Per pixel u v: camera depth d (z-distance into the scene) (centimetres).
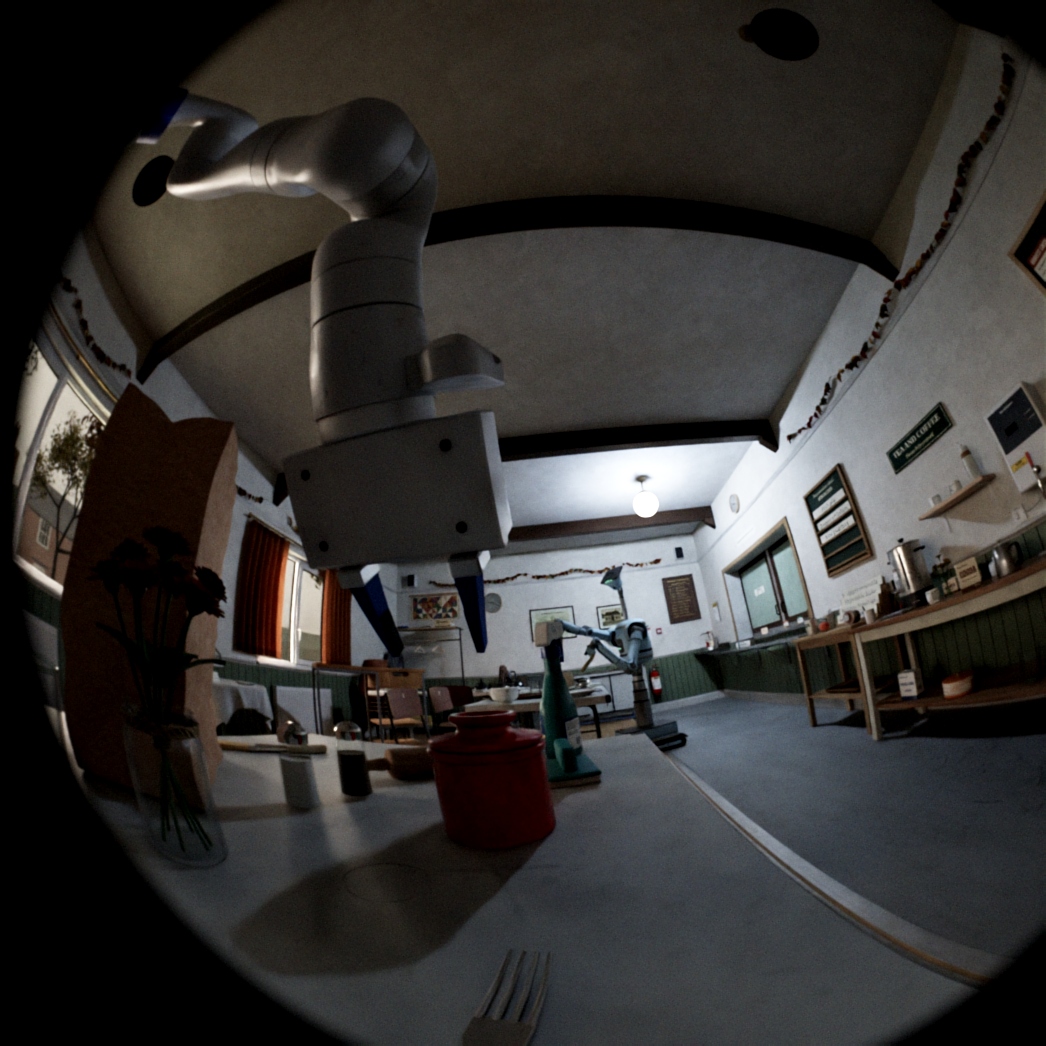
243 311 142.2
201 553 18.4
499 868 15.6
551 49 77.0
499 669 501.9
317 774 28.5
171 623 13.4
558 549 654.3
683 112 114.5
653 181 152.2
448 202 142.1
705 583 636.2
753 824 117.9
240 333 154.6
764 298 234.4
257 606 239.0
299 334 180.6
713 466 462.3
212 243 88.7
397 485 17.7
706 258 202.1
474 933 8.3
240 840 7.9
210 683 22.1
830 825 94.8
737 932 7.9
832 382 267.3
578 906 11.6
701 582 648.4
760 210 169.6
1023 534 114.5
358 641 433.0
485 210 143.9
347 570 19.0
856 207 159.5
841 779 133.2
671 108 112.4
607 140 127.7
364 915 7.2
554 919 10.3
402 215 16.7
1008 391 115.4
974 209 93.5
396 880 11.7
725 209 162.3
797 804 124.4
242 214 88.0
